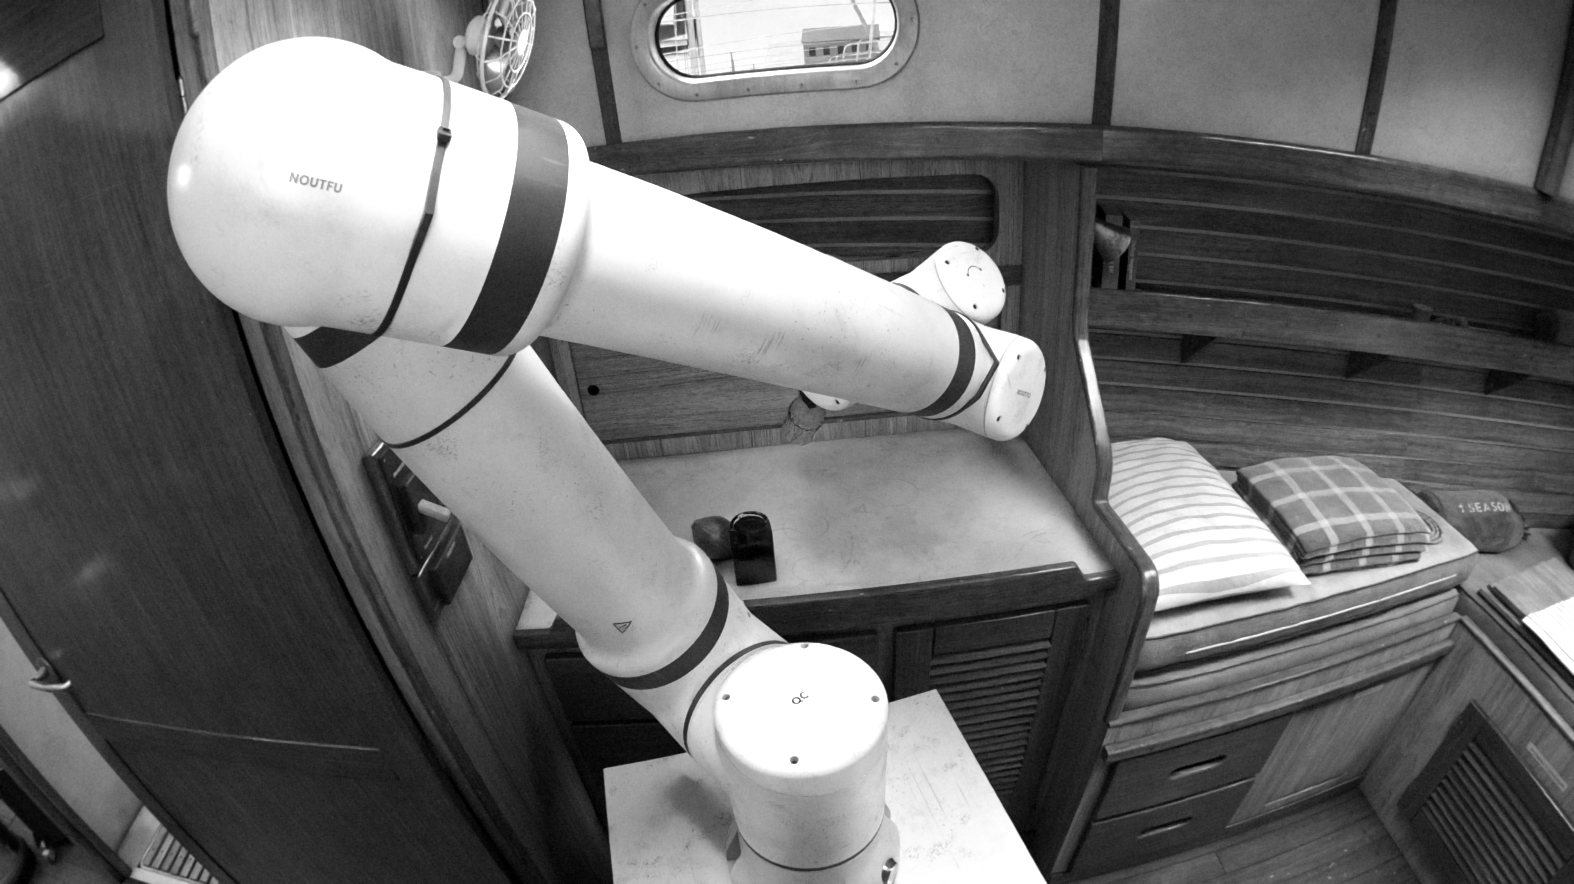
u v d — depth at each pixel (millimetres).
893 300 496
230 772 765
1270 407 1383
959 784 786
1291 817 1306
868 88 1004
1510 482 1182
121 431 512
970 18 903
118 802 1382
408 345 396
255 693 680
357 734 710
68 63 352
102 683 687
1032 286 1265
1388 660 1064
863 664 623
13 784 1130
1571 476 1097
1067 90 932
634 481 1387
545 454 486
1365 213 1137
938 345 529
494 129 275
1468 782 940
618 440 1448
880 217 1511
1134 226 1217
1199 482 1162
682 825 769
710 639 638
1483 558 1101
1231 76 830
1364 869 1116
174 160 208
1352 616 1034
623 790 819
